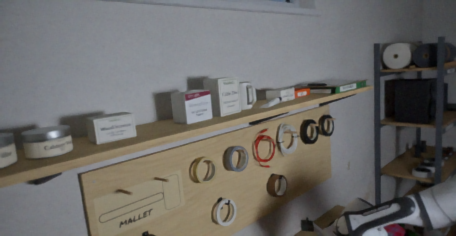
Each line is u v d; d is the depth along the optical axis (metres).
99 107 0.918
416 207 0.907
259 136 1.374
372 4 2.090
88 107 0.897
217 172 1.220
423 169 2.152
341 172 1.943
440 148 1.955
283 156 1.500
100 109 0.920
